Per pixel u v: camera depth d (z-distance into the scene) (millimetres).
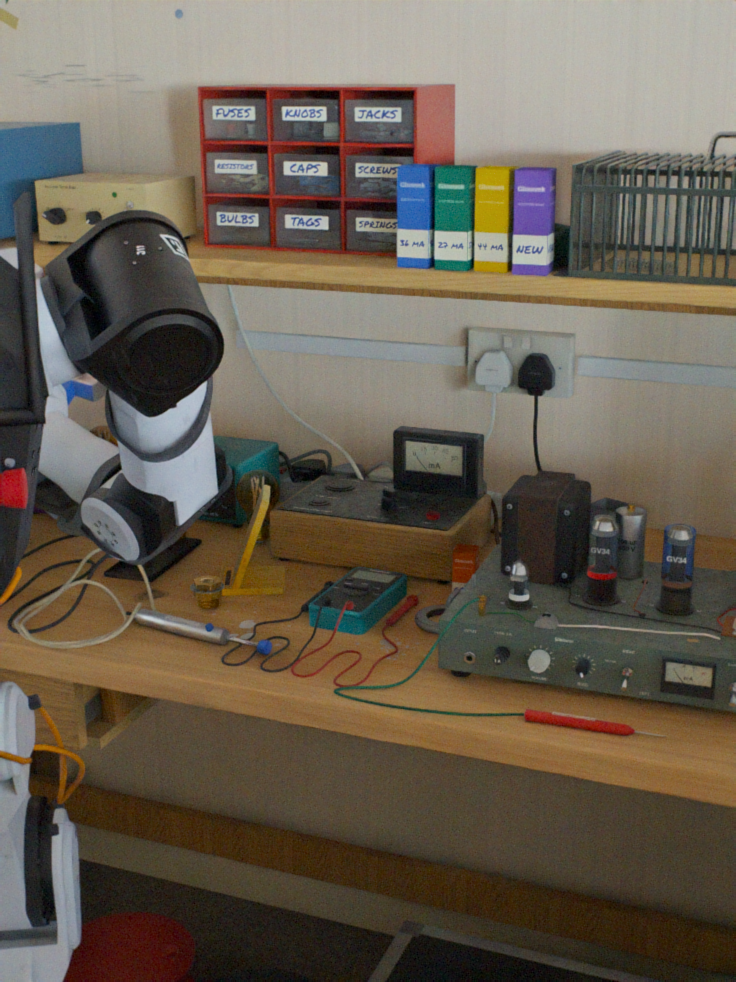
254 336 2033
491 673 1409
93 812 2354
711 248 1685
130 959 2066
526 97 1792
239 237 1778
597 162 1542
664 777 1263
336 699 1387
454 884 2109
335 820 2260
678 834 2026
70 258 1160
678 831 2024
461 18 1794
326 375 2024
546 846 2119
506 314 1890
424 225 1576
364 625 1539
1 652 1531
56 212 1779
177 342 1089
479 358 1888
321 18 1866
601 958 2120
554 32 1754
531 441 1931
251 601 1636
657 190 1463
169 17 1951
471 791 2142
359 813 2237
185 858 2387
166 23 1955
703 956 1979
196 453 1257
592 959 2127
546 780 2085
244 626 1564
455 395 1955
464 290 1567
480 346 1882
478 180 1541
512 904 2079
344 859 2176
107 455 1393
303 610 1593
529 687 1410
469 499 1775
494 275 1548
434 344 1940
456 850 2186
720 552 1783
